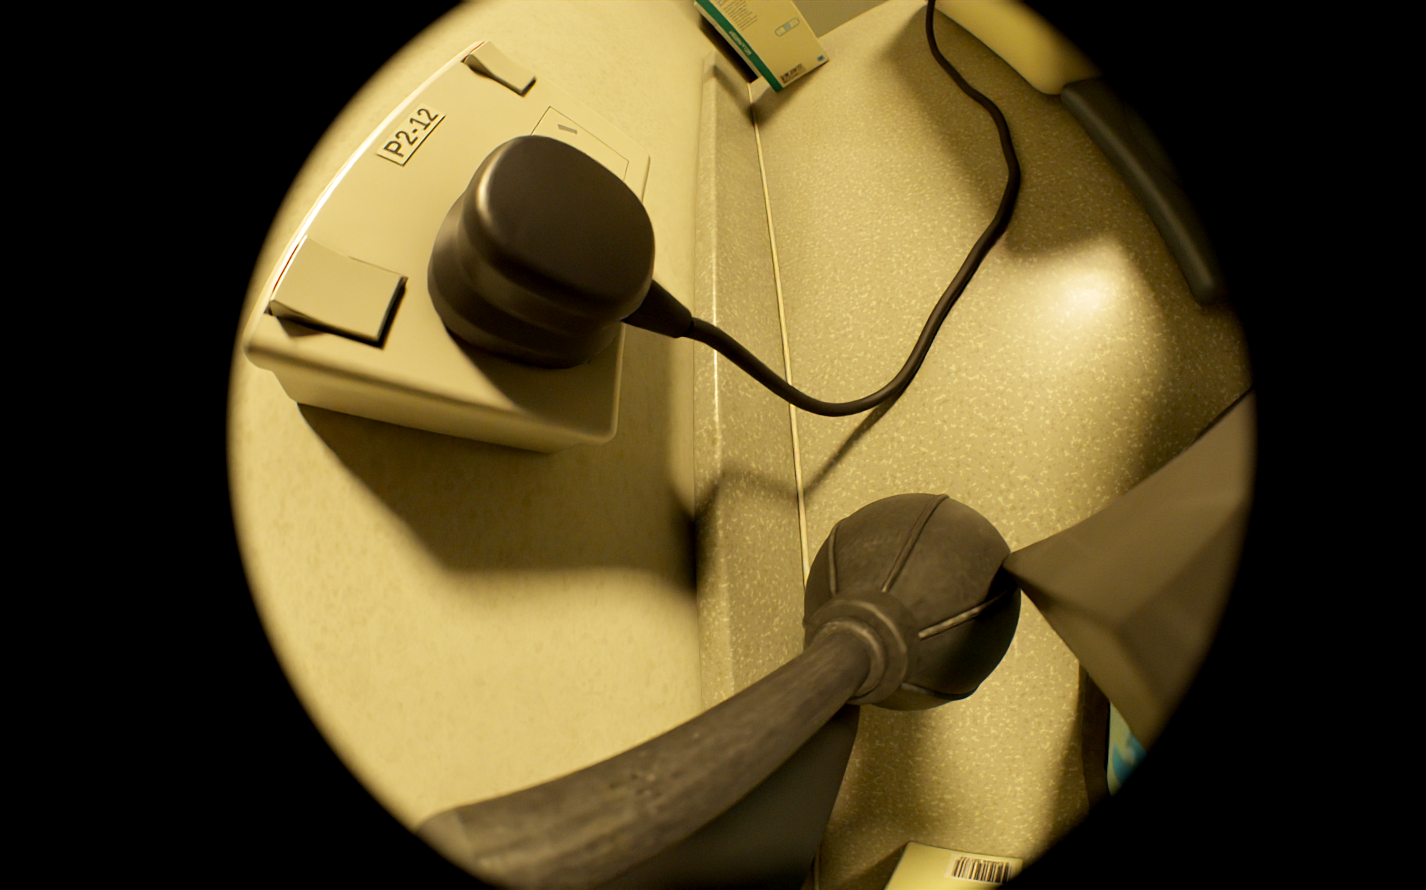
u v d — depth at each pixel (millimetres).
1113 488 88
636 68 168
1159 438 79
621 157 95
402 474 62
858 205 180
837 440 163
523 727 67
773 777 52
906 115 167
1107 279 95
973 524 67
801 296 195
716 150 188
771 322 188
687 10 284
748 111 268
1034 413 111
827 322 180
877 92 185
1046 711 83
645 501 118
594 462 106
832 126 206
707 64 248
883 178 172
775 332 189
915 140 161
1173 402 76
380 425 59
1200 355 69
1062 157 107
